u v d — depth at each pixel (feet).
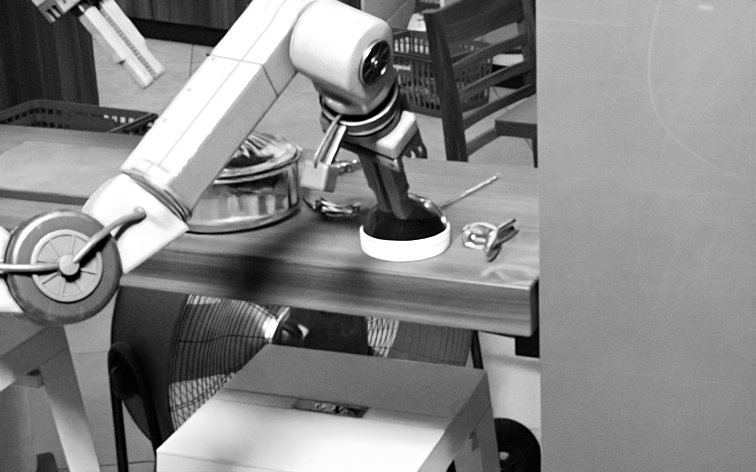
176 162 4.031
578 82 4.391
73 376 6.977
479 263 4.798
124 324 8.940
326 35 4.094
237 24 4.219
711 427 4.591
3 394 9.849
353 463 5.498
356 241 5.031
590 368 4.682
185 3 22.617
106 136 6.318
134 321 8.837
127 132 13.732
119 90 20.651
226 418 5.875
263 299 4.985
